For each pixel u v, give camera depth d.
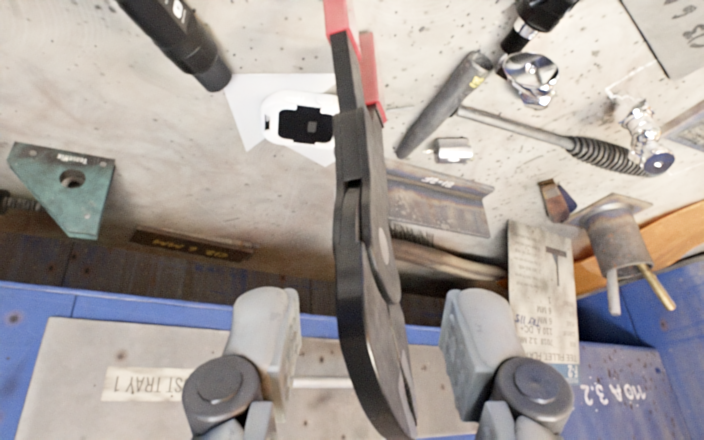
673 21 0.289
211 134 0.373
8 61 0.289
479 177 0.465
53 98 0.322
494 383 0.074
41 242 0.700
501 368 0.075
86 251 0.732
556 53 0.316
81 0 0.254
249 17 0.273
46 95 0.319
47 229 0.506
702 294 0.724
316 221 0.533
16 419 0.251
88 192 0.369
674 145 0.433
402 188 0.443
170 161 0.403
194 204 0.477
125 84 0.315
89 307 0.298
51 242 0.708
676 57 0.318
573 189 0.502
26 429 0.249
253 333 0.080
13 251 0.672
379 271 0.146
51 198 0.353
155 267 0.787
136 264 0.770
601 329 0.853
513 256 0.549
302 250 0.610
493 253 0.668
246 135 0.376
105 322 0.297
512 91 0.349
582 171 0.468
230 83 0.320
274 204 0.489
